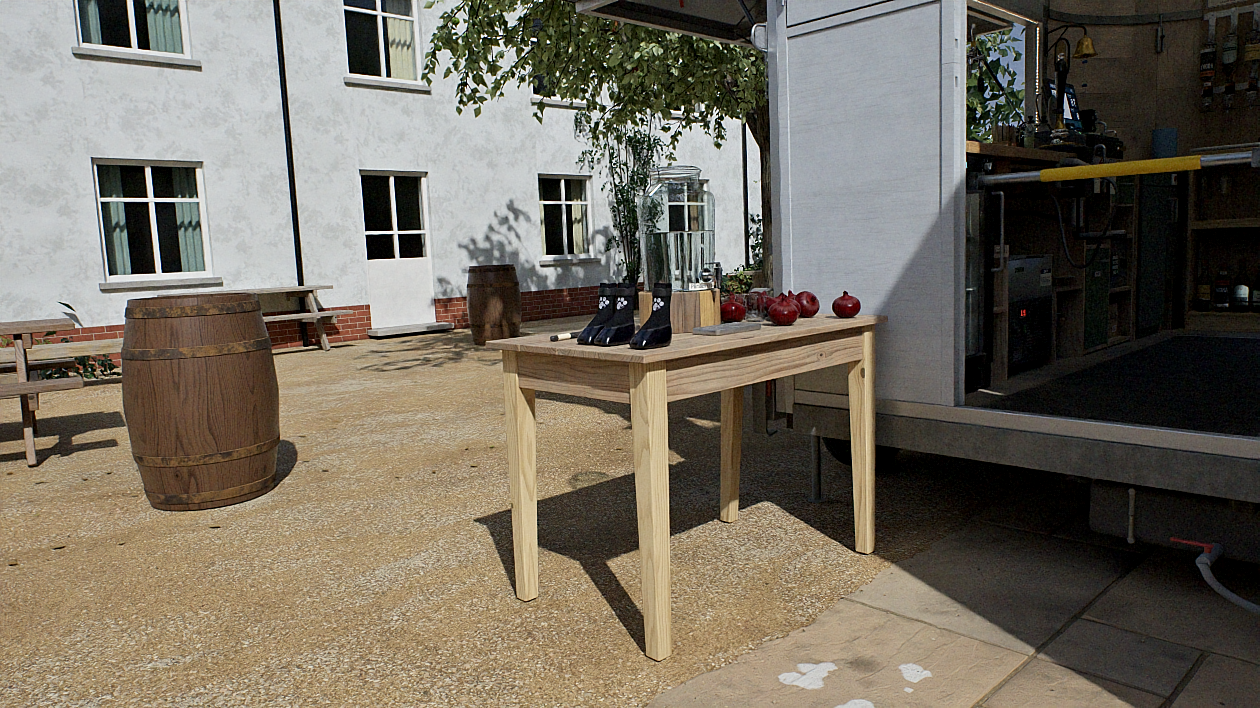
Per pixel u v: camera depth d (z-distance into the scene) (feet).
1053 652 6.914
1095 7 15.462
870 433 9.097
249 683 7.000
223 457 11.930
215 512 11.882
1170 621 7.364
